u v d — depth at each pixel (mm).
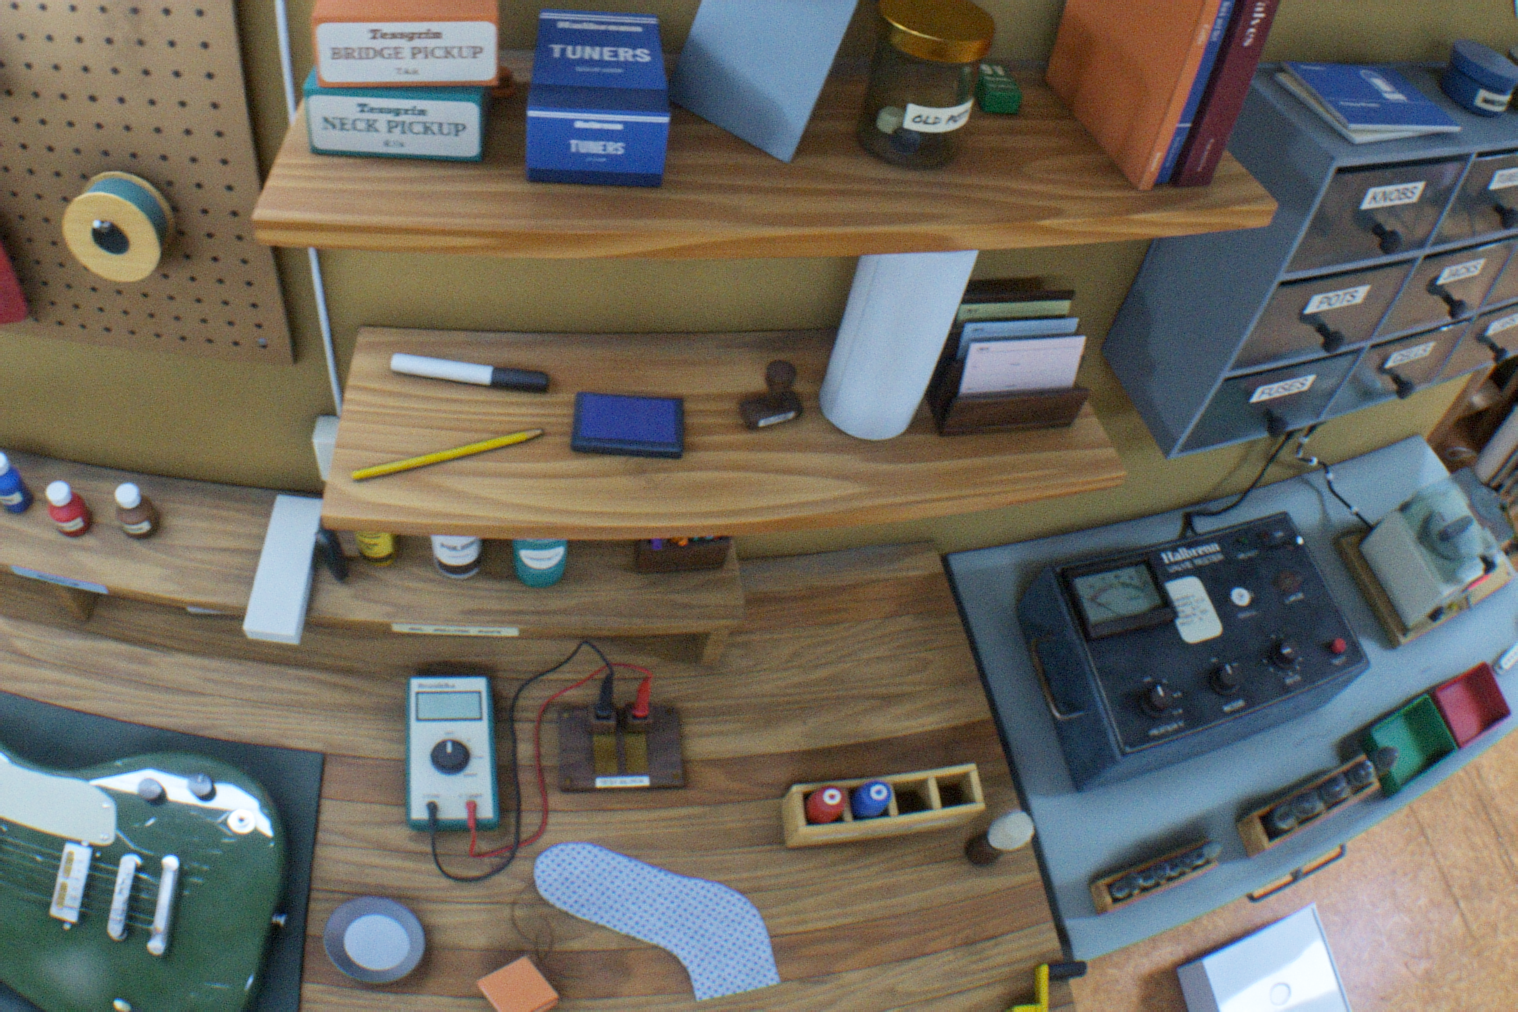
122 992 392
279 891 531
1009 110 586
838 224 479
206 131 640
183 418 813
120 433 826
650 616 761
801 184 511
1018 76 639
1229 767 644
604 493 613
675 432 654
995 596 916
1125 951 873
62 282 704
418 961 496
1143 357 749
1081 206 495
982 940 508
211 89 625
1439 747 551
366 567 789
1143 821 613
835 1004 468
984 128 572
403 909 544
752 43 557
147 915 471
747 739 739
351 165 505
